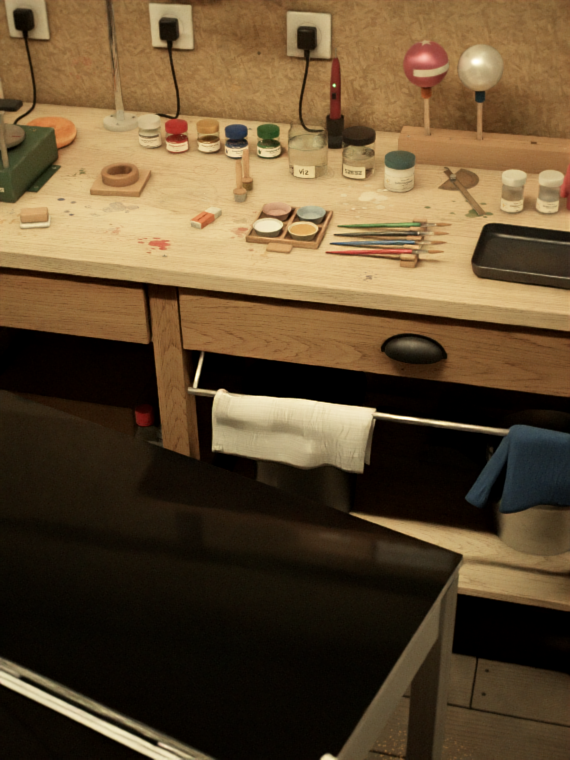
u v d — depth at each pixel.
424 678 1.532
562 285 1.768
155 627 1.354
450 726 2.172
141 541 1.473
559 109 2.163
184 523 1.498
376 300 1.787
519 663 2.292
